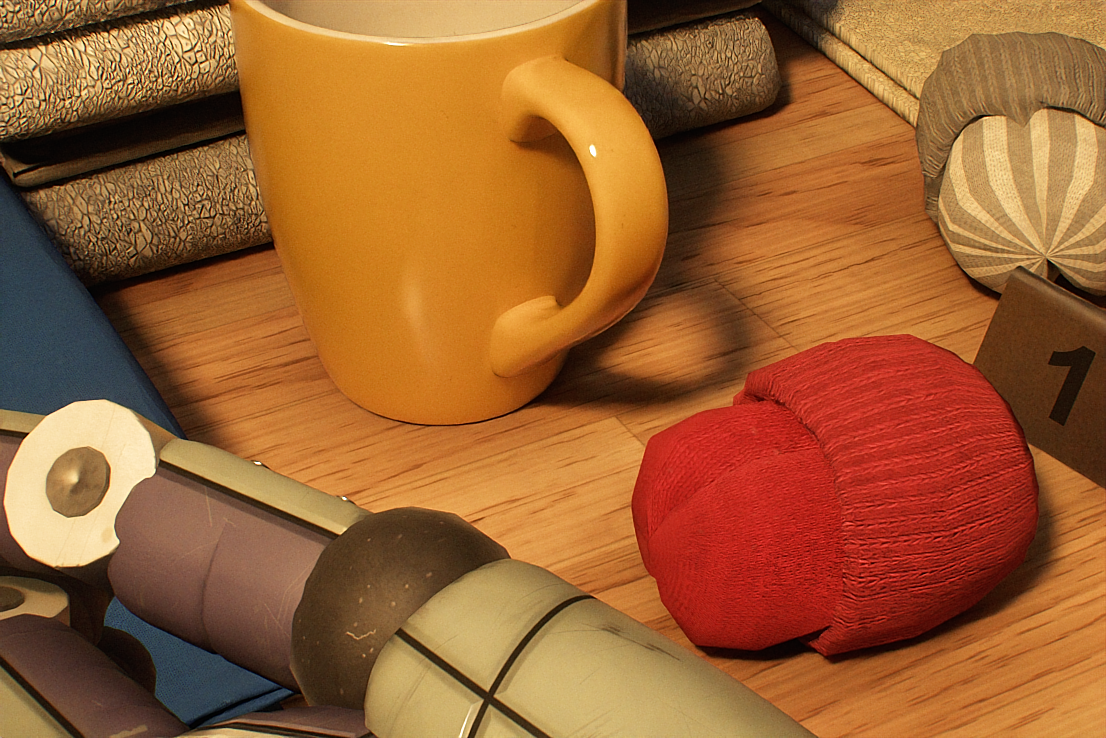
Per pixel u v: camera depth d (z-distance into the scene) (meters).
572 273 0.497
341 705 0.190
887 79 0.655
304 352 0.542
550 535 0.481
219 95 0.562
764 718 0.176
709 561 0.423
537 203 0.473
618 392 0.527
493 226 0.471
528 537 0.480
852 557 0.419
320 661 0.189
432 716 0.178
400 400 0.508
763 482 0.421
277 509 0.197
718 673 0.181
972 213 0.539
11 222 0.489
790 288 0.566
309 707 0.190
